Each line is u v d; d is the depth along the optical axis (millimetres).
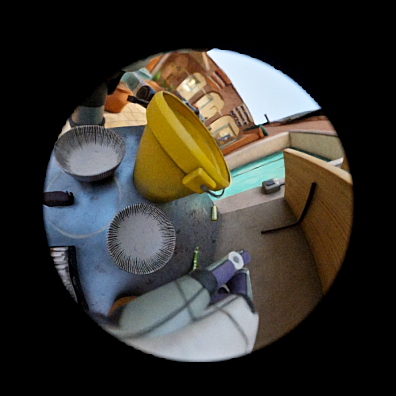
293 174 134
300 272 78
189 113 99
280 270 119
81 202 50
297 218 156
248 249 225
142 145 65
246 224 297
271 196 290
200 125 129
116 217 69
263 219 258
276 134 723
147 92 88
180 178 79
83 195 53
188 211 241
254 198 354
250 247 226
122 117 612
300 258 98
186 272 167
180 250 178
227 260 52
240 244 257
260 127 845
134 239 105
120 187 107
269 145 799
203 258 233
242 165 1193
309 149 354
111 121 485
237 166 1241
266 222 242
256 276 151
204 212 311
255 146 903
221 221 397
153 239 132
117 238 79
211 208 363
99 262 52
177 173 73
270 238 197
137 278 85
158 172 77
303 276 67
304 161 79
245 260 58
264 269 150
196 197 295
